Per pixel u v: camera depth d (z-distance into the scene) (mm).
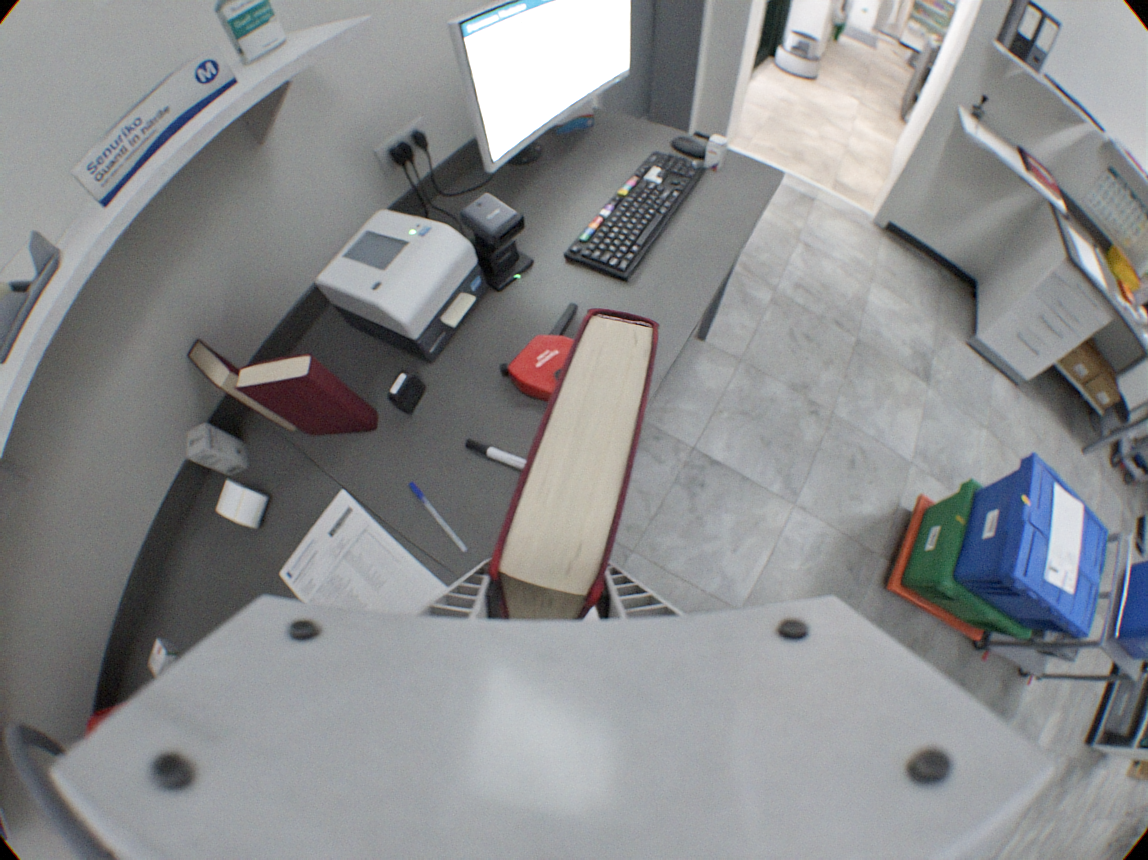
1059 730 871
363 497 694
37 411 316
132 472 549
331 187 687
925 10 2826
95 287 358
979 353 1683
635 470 1604
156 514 629
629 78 1725
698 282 803
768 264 1905
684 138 930
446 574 645
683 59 1683
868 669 54
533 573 145
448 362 772
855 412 1625
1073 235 899
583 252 810
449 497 687
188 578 650
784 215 2025
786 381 1690
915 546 1277
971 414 1579
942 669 1205
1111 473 1336
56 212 233
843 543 1450
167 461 627
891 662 54
